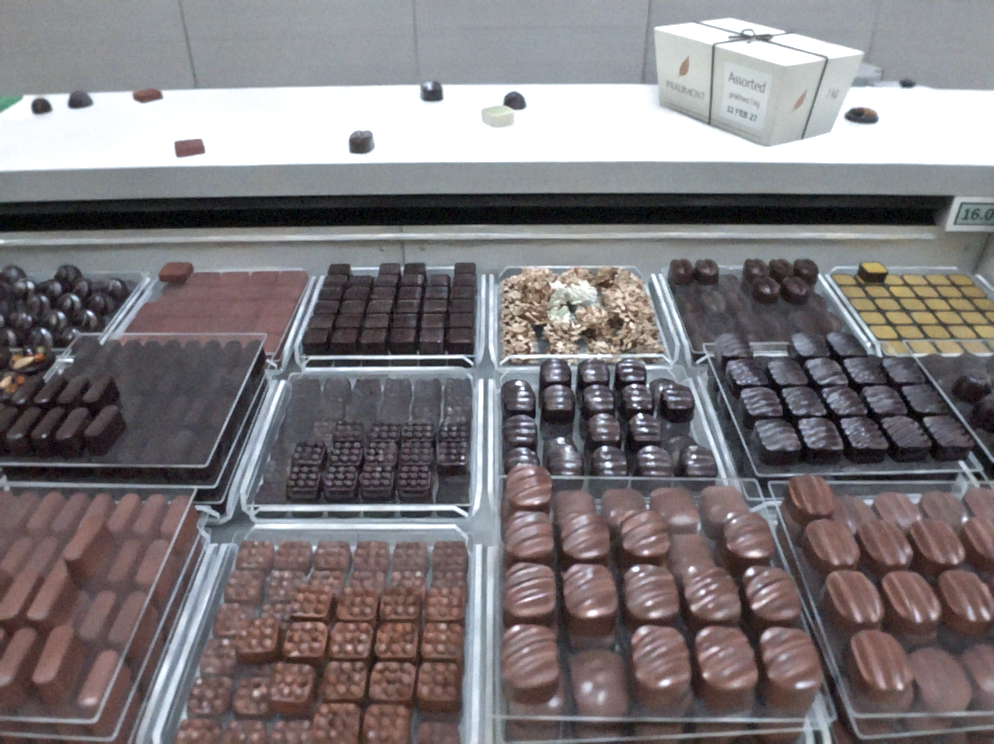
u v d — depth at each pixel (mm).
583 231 822
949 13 1942
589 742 391
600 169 766
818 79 769
